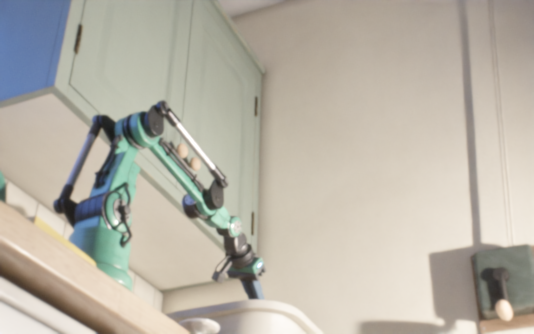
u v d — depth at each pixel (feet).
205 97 6.763
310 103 7.750
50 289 2.774
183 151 5.879
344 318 6.448
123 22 5.680
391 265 6.517
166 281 7.094
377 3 8.061
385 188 6.913
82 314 2.970
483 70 7.122
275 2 8.657
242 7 8.724
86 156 4.200
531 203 6.295
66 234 6.100
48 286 2.753
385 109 7.345
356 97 7.555
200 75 6.800
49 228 2.945
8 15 5.286
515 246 5.911
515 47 7.108
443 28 7.551
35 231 2.623
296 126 7.674
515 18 7.269
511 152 6.595
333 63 7.891
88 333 2.976
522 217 6.266
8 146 5.265
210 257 6.676
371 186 6.982
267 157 7.626
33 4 5.232
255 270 5.106
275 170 7.506
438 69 7.330
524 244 5.892
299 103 7.807
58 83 4.750
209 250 6.564
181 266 6.828
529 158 6.500
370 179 7.023
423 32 7.625
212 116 6.819
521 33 7.158
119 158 4.153
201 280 7.073
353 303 6.483
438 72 7.313
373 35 7.864
